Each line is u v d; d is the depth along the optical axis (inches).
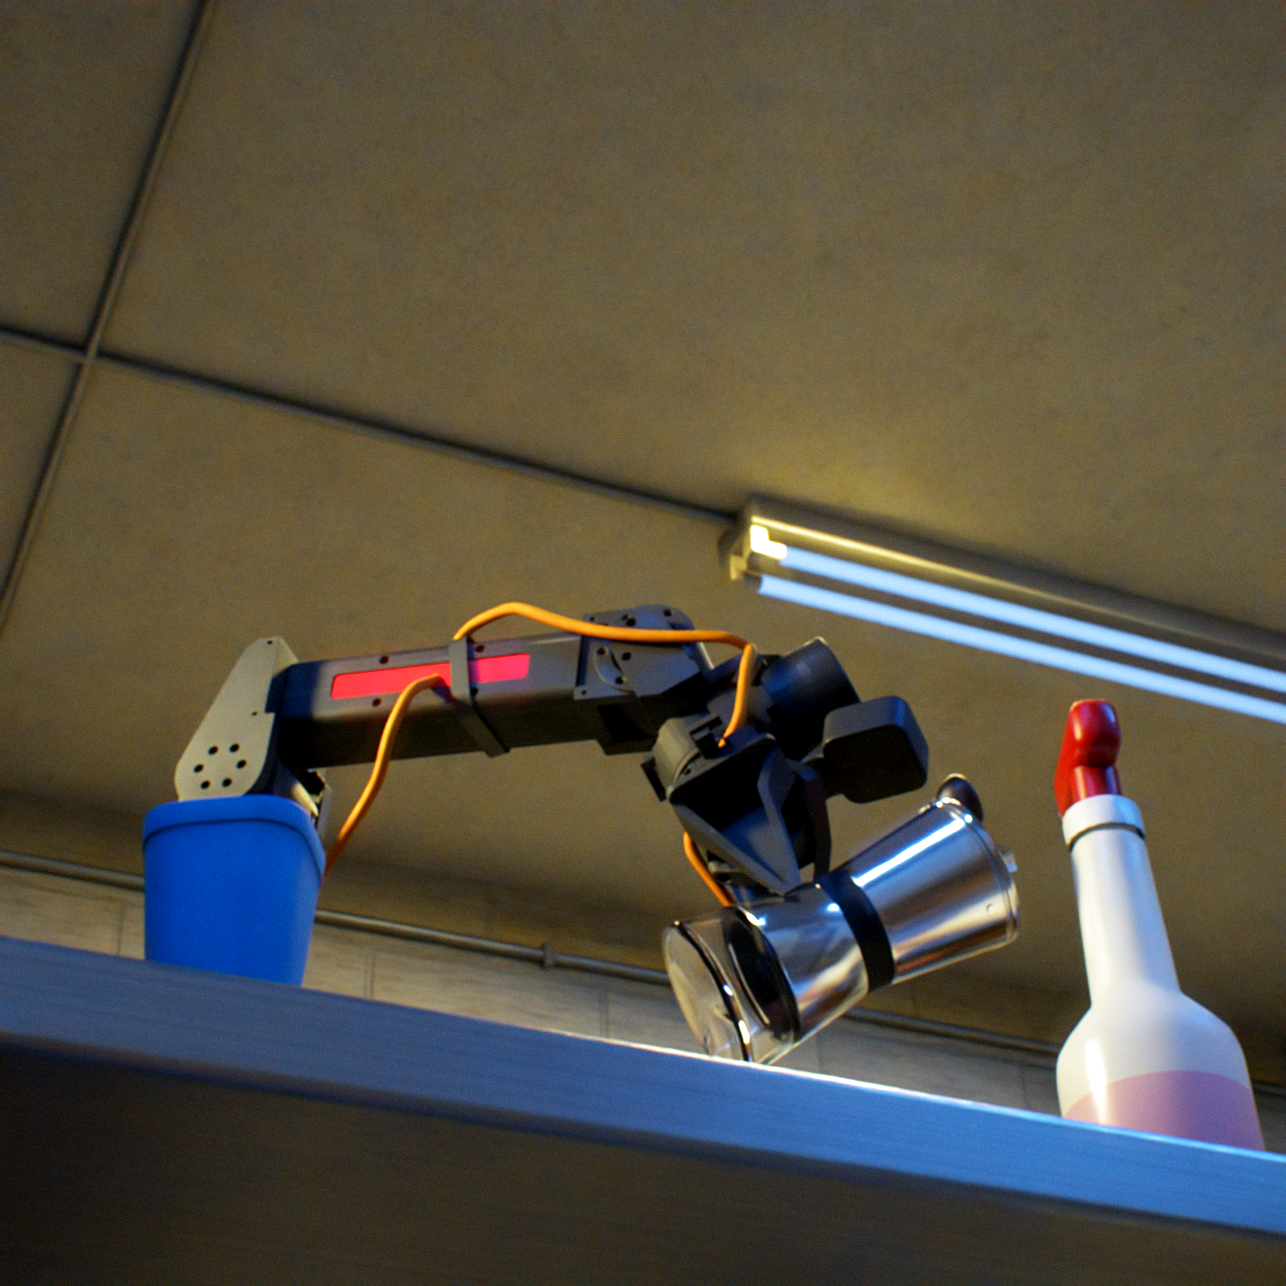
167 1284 33.67
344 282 110.98
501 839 149.68
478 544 126.54
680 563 128.49
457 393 117.24
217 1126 29.78
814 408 119.12
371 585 128.94
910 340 115.54
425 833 148.78
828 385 117.83
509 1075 30.47
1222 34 101.49
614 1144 30.69
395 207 107.42
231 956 32.22
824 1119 32.10
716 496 124.20
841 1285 34.68
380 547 126.42
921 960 43.25
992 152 106.23
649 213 108.31
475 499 123.63
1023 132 105.37
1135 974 41.27
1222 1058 39.60
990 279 112.48
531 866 152.36
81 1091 28.89
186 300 111.50
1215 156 106.93
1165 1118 38.62
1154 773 146.64
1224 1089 39.15
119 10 98.25
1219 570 130.83
